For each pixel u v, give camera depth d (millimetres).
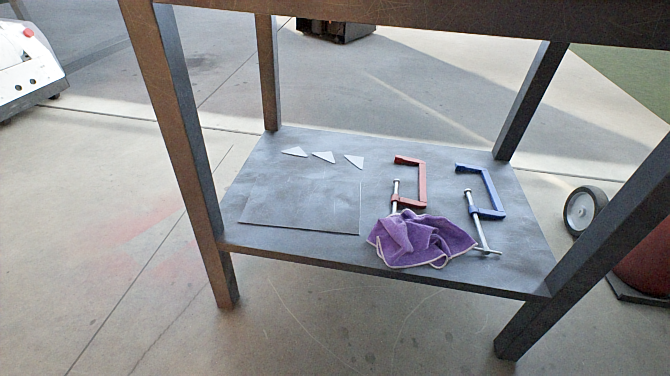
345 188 915
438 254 732
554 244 1200
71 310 917
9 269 1007
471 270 725
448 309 976
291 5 410
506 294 700
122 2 437
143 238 1123
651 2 353
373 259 734
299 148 1058
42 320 892
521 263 748
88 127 1644
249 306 951
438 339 905
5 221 1151
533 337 783
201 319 914
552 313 713
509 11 377
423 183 935
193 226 721
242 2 417
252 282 1012
